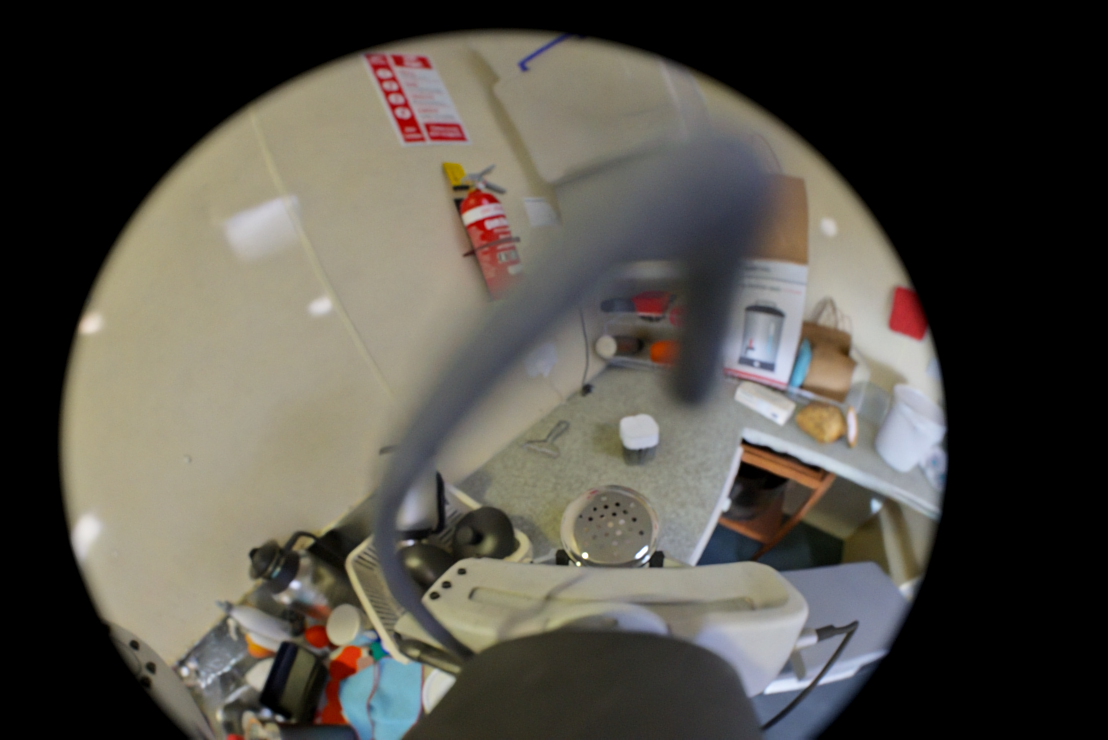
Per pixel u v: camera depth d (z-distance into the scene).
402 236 0.399
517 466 0.721
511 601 0.116
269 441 0.389
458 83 0.211
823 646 0.204
